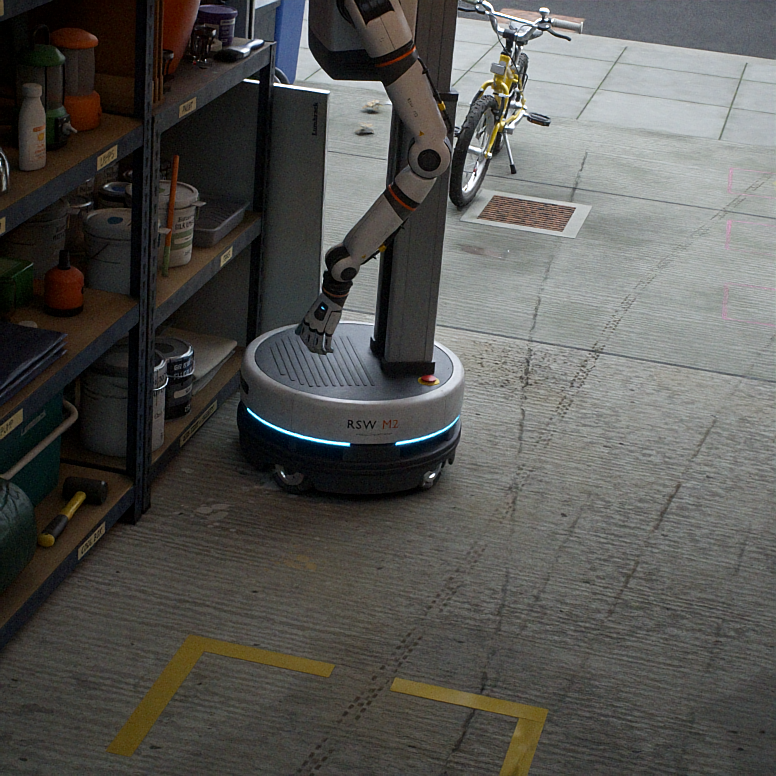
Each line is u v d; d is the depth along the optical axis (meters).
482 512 4.081
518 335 5.125
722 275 5.765
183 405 4.165
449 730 3.266
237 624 3.545
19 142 3.159
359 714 3.289
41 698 3.252
